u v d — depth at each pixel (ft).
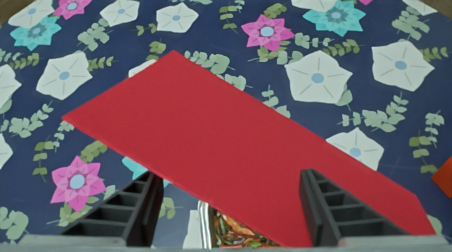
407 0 2.141
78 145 1.881
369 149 1.720
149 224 0.399
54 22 2.336
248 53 2.055
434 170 1.640
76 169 1.818
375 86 1.879
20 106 2.039
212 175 0.448
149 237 0.398
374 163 1.686
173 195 1.707
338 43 2.031
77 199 1.742
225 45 2.098
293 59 2.007
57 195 1.761
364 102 1.841
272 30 2.119
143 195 0.412
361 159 1.701
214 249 0.245
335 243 0.335
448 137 1.708
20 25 2.360
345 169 0.704
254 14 2.191
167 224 1.645
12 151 1.904
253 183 0.483
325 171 0.645
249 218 0.410
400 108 1.806
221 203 0.406
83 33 2.258
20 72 2.161
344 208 0.380
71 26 2.300
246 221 0.401
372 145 1.728
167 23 2.224
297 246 0.411
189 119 0.544
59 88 2.071
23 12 2.420
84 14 2.340
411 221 0.658
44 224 1.697
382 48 1.989
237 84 1.964
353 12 2.130
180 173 0.415
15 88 2.106
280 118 0.756
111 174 1.787
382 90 1.864
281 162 0.583
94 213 0.383
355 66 1.948
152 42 2.163
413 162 1.669
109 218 0.395
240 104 0.706
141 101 0.514
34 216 1.720
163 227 1.641
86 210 1.711
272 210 0.450
